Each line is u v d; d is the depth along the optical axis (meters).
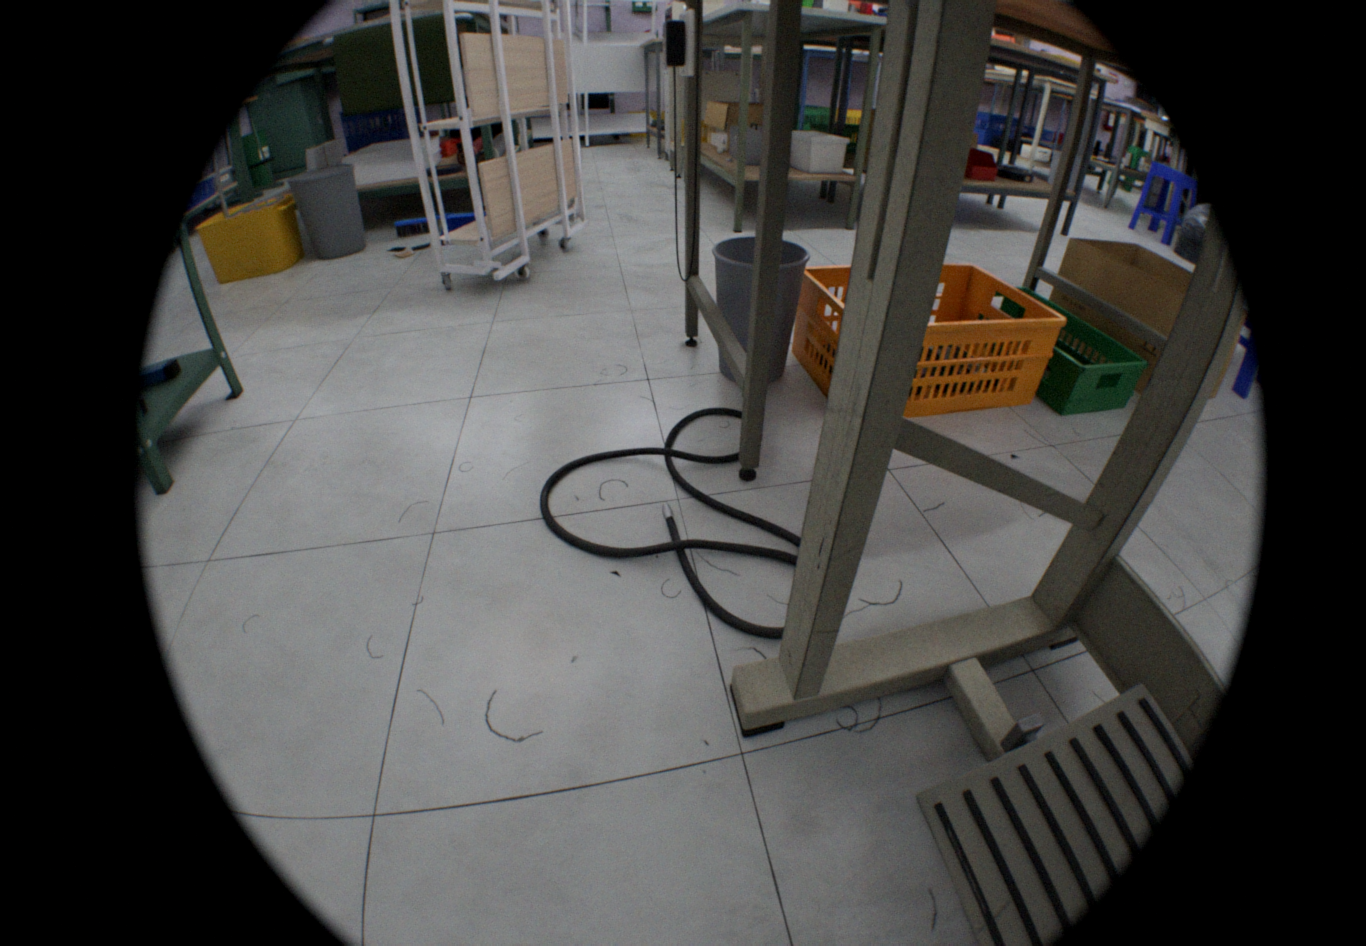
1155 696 0.470
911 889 0.426
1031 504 0.460
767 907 0.419
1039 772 0.422
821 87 5.555
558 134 1.636
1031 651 0.621
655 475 0.885
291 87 3.793
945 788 0.436
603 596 0.686
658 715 0.561
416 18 1.680
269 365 1.203
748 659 0.617
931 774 0.509
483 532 0.772
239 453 0.914
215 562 0.697
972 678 0.542
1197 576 0.707
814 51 3.622
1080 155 3.541
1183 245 2.456
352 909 0.387
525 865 0.440
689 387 1.123
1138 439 0.459
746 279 0.982
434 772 0.500
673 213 2.398
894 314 0.280
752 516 0.791
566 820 0.473
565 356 1.228
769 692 0.532
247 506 0.798
